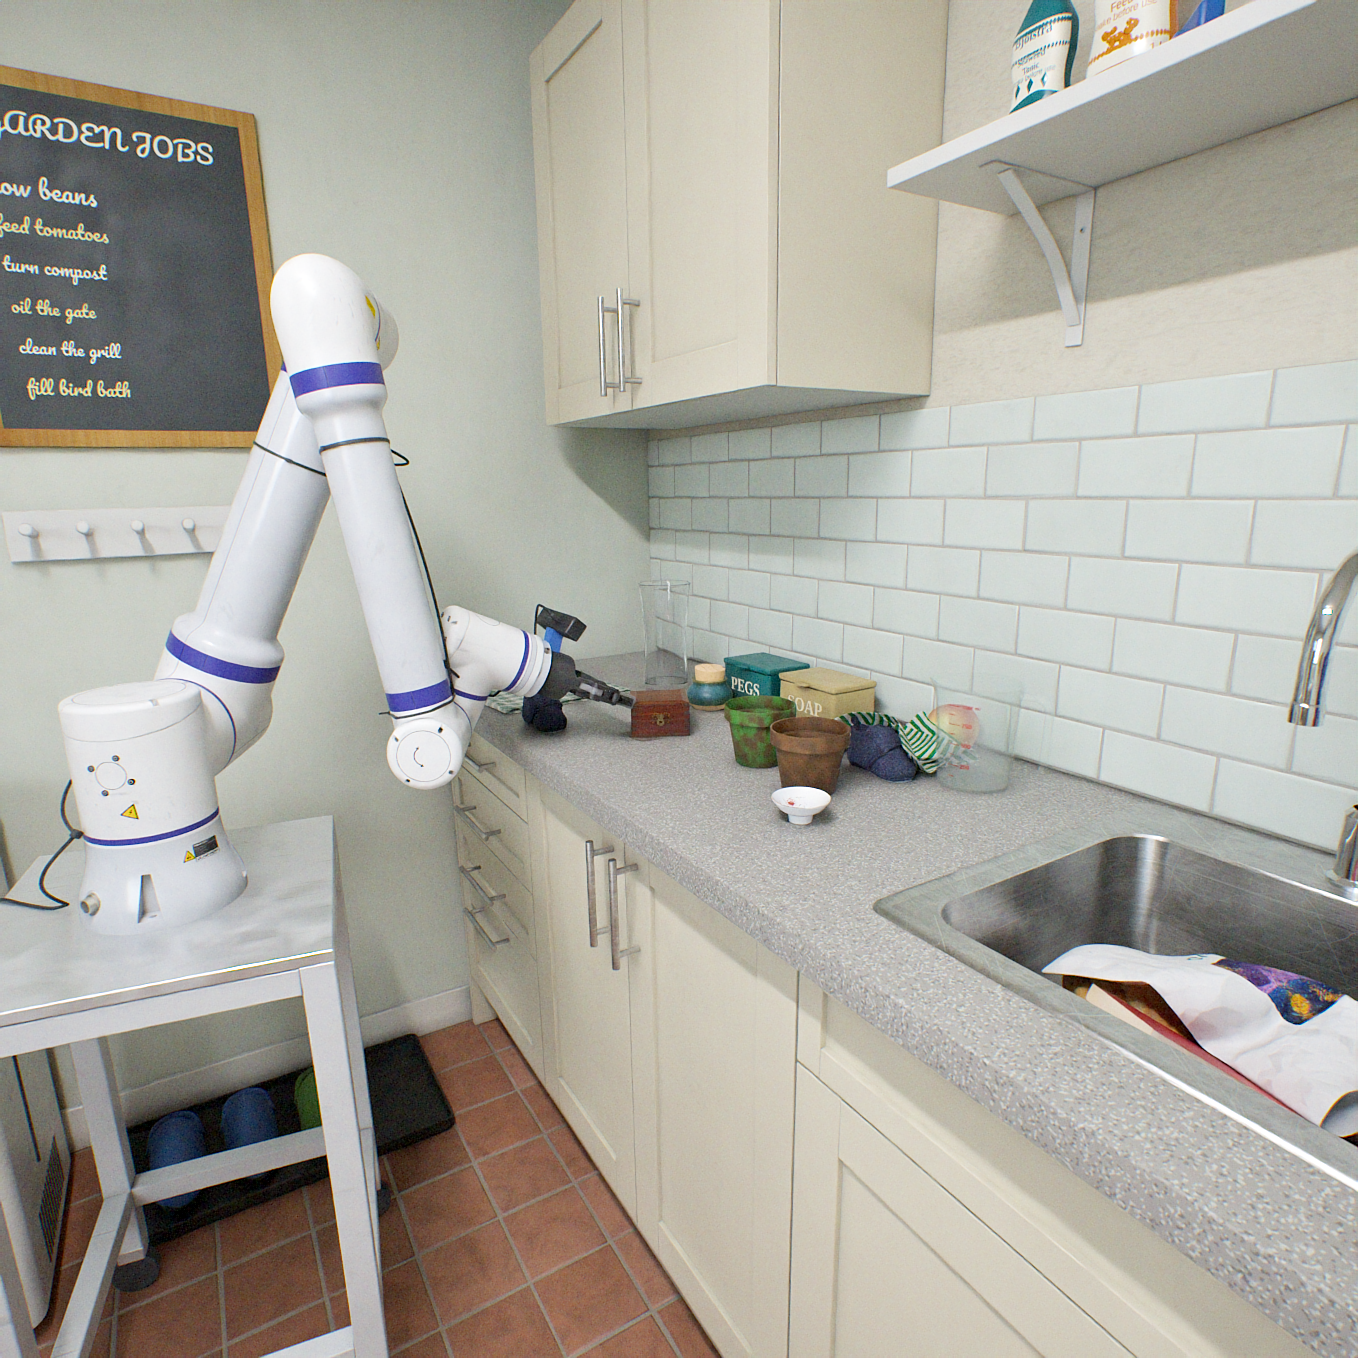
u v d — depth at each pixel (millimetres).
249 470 1141
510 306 1861
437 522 1874
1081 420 1107
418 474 1832
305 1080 1798
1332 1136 526
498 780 1671
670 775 1236
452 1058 2003
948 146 959
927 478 1347
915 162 1002
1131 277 1033
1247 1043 751
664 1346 1311
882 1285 827
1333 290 860
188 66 1486
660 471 2062
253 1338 1336
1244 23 696
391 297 1732
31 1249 1309
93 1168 1685
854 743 1245
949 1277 741
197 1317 1373
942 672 1377
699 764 1282
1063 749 1200
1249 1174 501
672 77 1268
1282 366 908
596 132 1489
